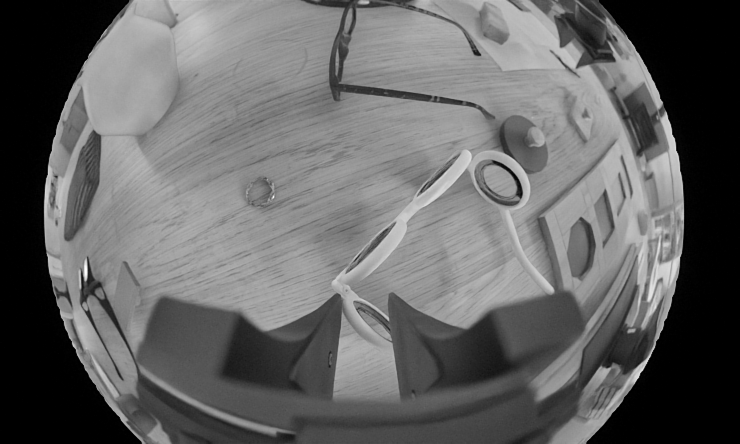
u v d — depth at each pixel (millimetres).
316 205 179
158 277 161
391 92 154
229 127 184
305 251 174
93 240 153
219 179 177
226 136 182
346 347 166
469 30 218
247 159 181
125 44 52
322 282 172
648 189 1154
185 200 173
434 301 175
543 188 194
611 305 155
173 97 180
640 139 1028
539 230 188
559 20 143
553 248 175
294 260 173
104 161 169
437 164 189
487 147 195
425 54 206
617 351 101
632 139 1294
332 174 183
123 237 162
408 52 205
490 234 184
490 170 192
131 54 71
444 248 180
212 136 182
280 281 170
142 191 170
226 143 182
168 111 183
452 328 70
